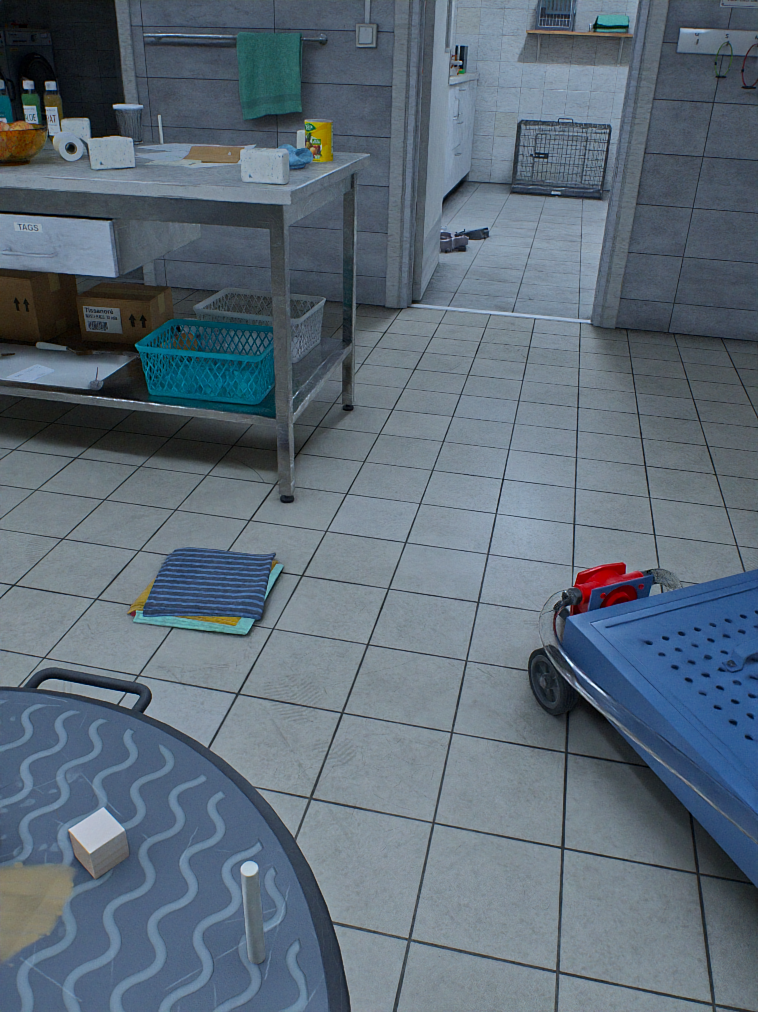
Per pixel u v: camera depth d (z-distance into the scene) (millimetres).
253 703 1531
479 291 4143
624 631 1465
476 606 1817
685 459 2505
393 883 1209
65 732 619
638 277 3547
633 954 1121
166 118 3651
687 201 3360
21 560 1920
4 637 1673
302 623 1746
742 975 1097
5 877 509
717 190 3315
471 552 2010
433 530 2095
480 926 1153
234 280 3953
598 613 1500
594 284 4346
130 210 1903
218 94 3554
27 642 1662
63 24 6582
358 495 2244
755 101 3136
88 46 6625
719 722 1271
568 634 1492
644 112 3228
